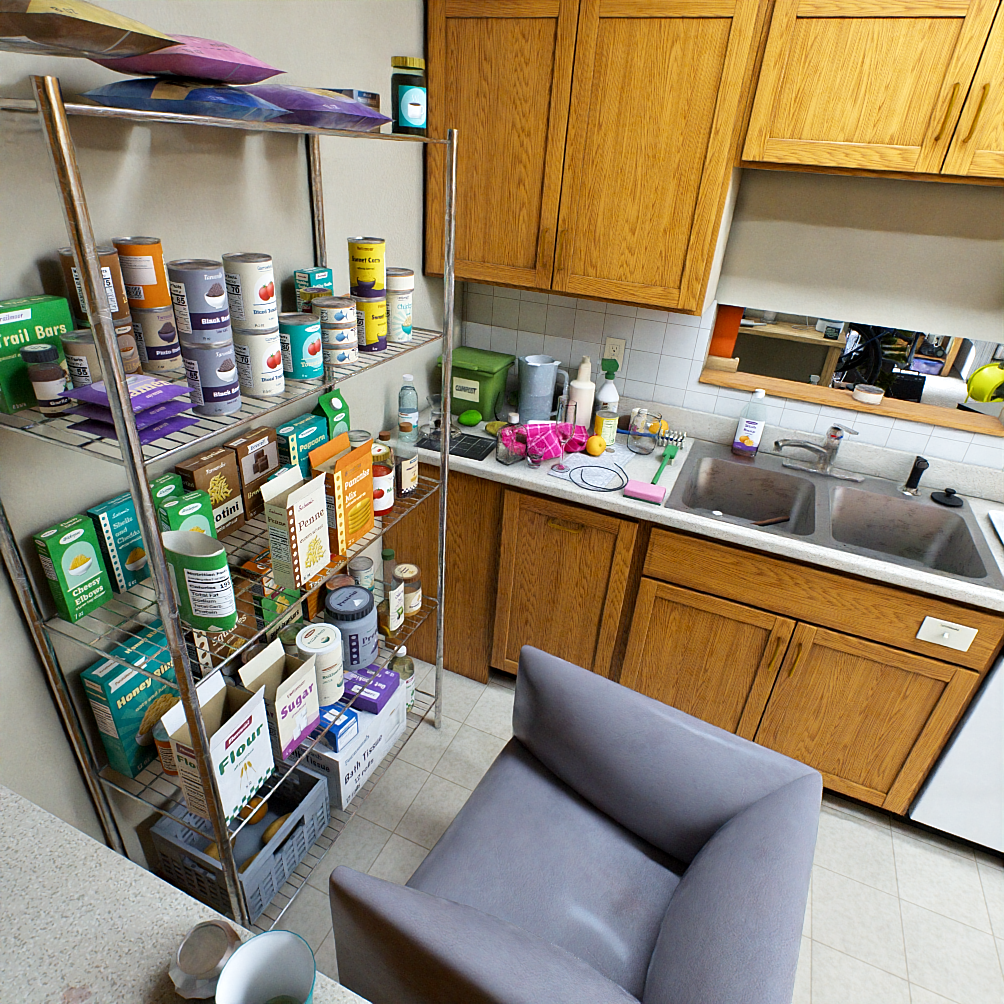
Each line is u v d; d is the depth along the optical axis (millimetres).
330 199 1619
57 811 1322
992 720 1663
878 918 1743
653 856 1361
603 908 1231
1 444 1045
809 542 1682
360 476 1414
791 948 979
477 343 2481
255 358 1057
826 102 1504
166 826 1534
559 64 1686
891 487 2018
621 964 1160
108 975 727
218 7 1205
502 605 2184
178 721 1215
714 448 2205
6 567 1102
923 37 1391
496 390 2261
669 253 1779
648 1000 1046
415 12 1744
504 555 2089
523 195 1872
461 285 2390
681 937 1068
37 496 1121
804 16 1451
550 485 1890
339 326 1232
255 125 885
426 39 1819
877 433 2044
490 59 1755
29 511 1114
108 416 882
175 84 904
